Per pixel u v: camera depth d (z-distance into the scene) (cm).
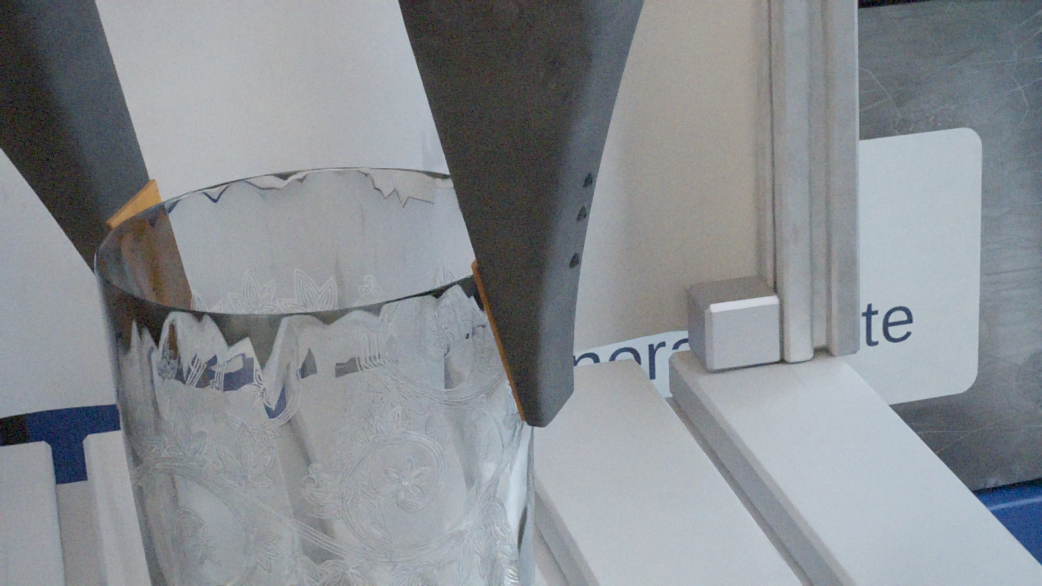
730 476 53.7
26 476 53.0
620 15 31.5
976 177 71.0
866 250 70.9
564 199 33.5
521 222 33.8
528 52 31.5
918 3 68.5
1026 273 72.7
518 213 33.7
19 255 55.1
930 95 69.7
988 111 70.3
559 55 31.3
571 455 52.5
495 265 34.7
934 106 69.8
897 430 52.6
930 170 70.5
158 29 53.5
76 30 37.8
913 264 71.5
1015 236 72.1
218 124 54.4
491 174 33.5
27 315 55.7
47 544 49.6
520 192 33.4
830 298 56.4
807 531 48.4
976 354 73.2
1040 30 69.8
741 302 55.9
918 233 71.2
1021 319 73.2
